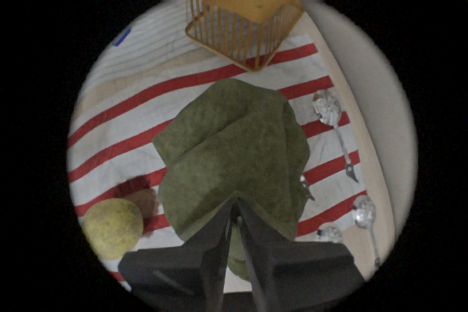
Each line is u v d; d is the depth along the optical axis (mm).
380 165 219
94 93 220
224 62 222
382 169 217
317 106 211
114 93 220
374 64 167
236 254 134
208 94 200
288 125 195
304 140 200
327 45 227
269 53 210
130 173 210
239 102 182
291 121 194
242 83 187
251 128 160
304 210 208
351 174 209
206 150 166
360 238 206
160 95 218
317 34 228
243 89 185
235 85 179
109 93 220
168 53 223
